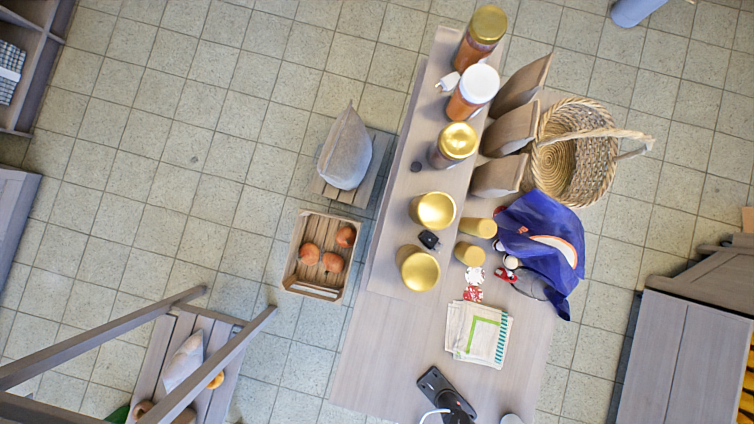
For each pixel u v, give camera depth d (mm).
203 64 1446
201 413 1094
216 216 1399
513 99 550
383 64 1445
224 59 1447
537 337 624
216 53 1449
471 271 632
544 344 623
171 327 1113
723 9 1462
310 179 1410
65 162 1416
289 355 1359
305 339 1363
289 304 1373
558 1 1465
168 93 1437
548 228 581
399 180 504
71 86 1439
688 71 1443
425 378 609
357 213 1400
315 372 1354
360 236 1393
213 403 1096
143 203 1403
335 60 1447
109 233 1394
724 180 1409
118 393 1348
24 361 678
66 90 1438
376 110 1431
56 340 1363
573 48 1450
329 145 863
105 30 1457
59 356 738
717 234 1393
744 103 1432
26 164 1415
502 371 620
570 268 539
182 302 1185
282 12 1462
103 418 1341
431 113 512
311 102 1434
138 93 1437
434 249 488
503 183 500
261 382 1351
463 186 504
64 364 1357
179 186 1408
